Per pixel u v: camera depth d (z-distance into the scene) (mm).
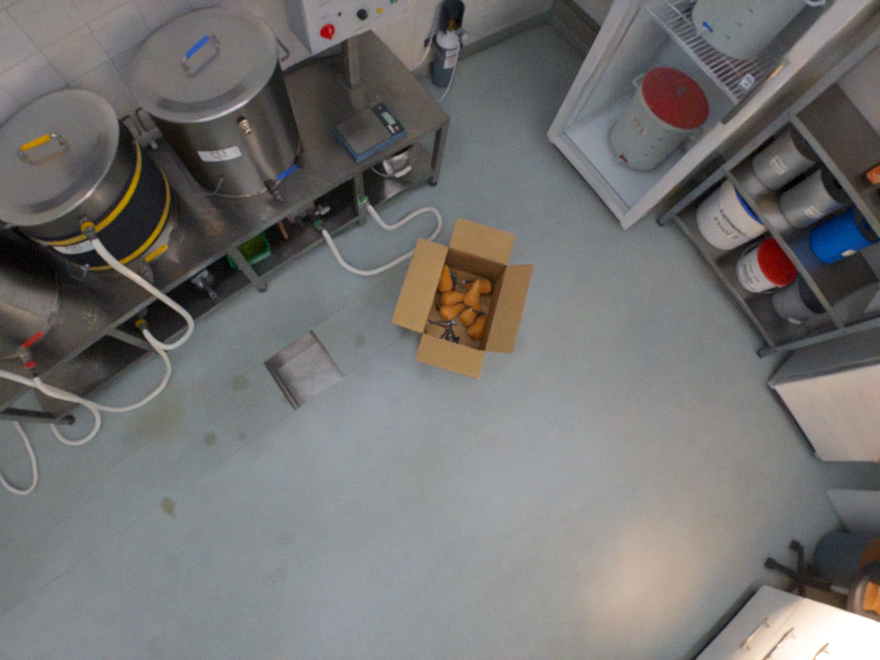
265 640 1675
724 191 1954
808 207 1633
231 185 1474
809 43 1020
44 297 1326
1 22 910
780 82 1161
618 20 1502
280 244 1919
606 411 2053
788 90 1510
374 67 1765
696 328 2202
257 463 1840
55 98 1105
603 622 1830
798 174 1661
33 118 1074
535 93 2428
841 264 1747
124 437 1795
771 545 1984
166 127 1183
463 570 1829
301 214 1887
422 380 1996
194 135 1200
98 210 1126
